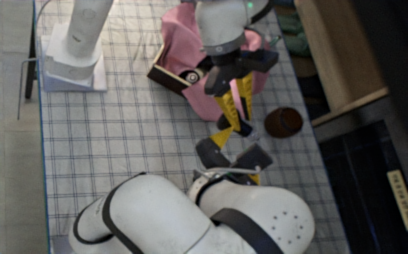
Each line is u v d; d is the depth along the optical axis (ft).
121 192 1.260
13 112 5.493
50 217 2.700
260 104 3.299
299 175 3.116
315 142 3.250
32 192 5.138
